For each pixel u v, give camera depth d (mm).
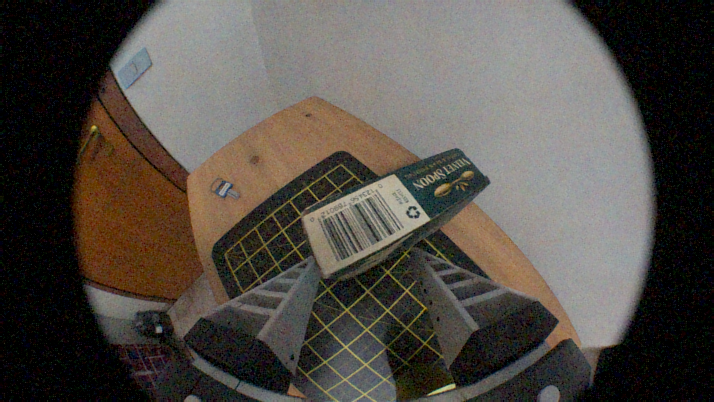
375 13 108
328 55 209
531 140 97
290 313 50
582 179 63
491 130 127
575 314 84
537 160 101
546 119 73
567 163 73
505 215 169
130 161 169
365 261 68
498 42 62
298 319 55
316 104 276
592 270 62
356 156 210
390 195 77
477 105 122
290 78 352
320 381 90
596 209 54
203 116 363
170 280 525
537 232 135
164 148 291
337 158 203
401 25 107
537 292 123
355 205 75
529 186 122
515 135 109
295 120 250
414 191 77
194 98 292
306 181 186
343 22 140
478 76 100
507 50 62
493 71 86
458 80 118
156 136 239
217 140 472
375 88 204
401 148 220
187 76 218
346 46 174
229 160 208
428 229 84
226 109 421
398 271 142
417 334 114
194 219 158
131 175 190
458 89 125
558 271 117
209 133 425
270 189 183
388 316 123
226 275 129
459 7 57
